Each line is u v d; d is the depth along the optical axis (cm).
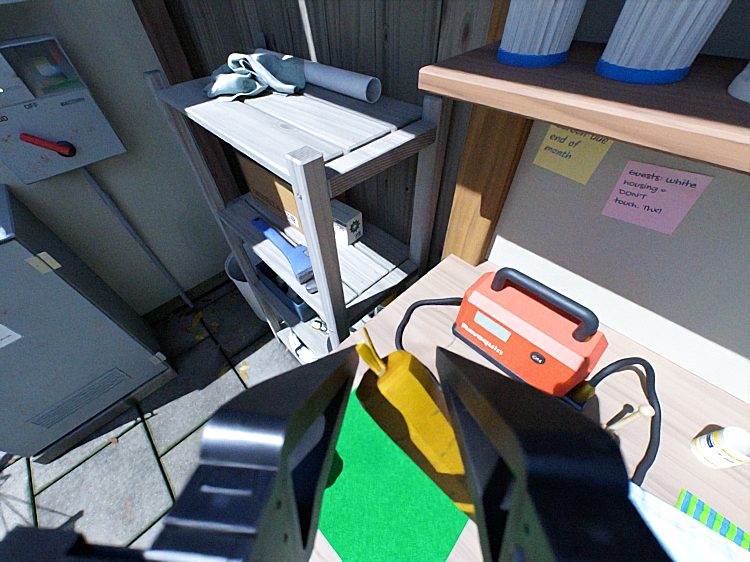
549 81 25.4
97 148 99.4
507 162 44.1
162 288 152.1
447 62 30.9
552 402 7.7
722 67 25.5
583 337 35.1
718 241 34.3
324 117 51.6
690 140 19.0
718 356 40.3
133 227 128.7
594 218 42.5
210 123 52.6
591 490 5.8
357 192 85.3
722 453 34.4
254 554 5.5
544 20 26.0
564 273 50.3
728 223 33.0
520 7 26.6
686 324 41.1
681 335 42.3
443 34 45.7
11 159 87.9
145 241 134.9
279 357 146.4
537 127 41.8
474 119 44.4
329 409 11.3
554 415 7.0
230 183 142.2
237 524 5.6
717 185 32.1
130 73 103.2
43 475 117.7
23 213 96.1
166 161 124.2
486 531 8.2
